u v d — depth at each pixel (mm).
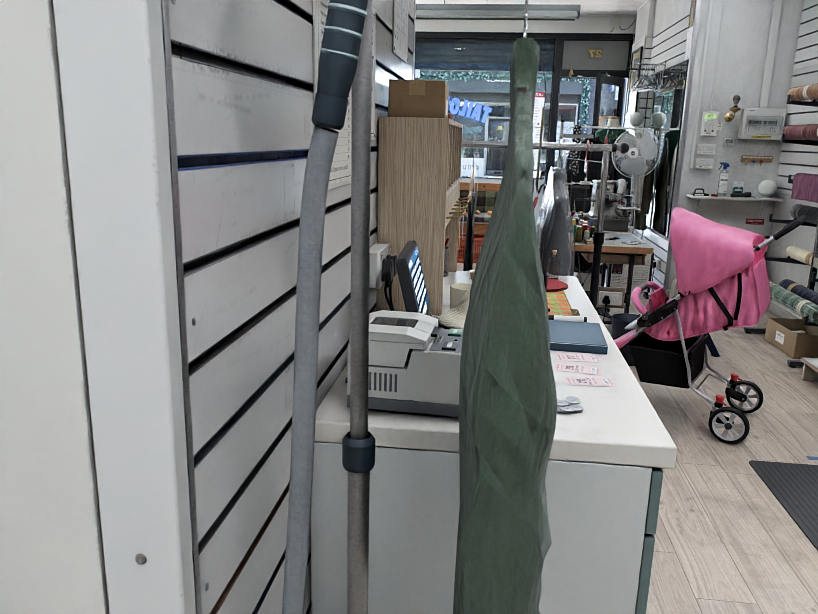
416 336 1141
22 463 668
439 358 1135
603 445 1088
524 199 554
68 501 672
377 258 1585
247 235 815
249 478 881
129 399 638
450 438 1116
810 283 4982
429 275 1732
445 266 2401
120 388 636
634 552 1125
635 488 1099
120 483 660
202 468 718
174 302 631
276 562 1007
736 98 5546
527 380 589
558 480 1111
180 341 651
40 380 644
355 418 854
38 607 707
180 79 622
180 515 668
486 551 632
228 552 808
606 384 1345
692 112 5760
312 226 686
